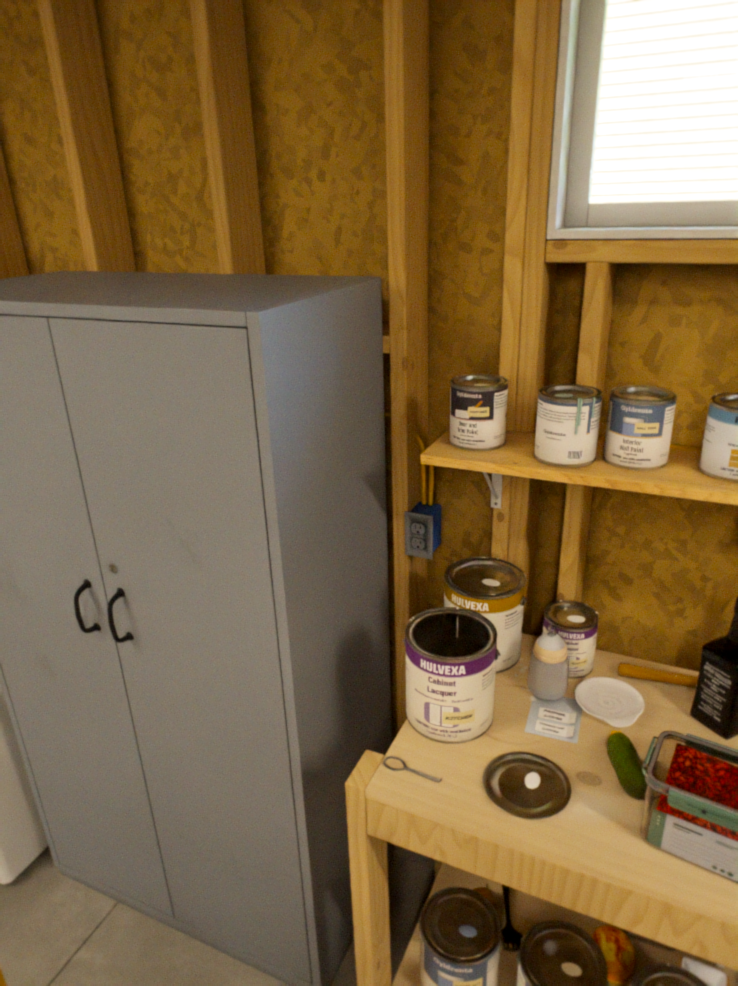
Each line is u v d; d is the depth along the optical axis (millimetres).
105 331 1205
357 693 1649
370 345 1439
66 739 1775
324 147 1533
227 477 1213
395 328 1474
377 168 1502
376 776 1233
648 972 1367
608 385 1469
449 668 1230
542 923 1466
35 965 1851
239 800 1558
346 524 1458
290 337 1154
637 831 1111
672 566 1558
